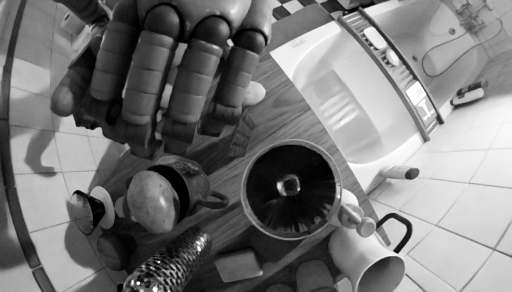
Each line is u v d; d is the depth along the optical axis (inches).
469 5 21.31
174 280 7.46
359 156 33.04
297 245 12.35
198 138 14.14
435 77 40.92
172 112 2.79
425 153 21.97
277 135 13.88
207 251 12.42
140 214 7.17
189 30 2.31
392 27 37.07
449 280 5.87
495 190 7.24
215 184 13.91
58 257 7.65
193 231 12.87
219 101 3.23
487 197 7.63
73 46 18.43
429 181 16.21
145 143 2.73
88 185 15.67
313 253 13.32
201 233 13.05
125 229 14.10
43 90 11.94
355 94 42.02
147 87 2.36
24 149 8.14
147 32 2.00
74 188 13.35
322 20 48.74
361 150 37.14
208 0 2.15
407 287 7.96
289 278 13.28
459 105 23.71
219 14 2.34
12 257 4.13
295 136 13.82
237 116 3.49
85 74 2.11
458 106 23.81
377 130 41.37
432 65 41.31
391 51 24.21
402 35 42.19
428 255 8.89
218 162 13.98
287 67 26.35
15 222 5.28
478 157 11.42
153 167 9.47
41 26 11.66
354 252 9.54
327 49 31.15
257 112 14.03
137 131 2.59
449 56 35.03
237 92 3.23
